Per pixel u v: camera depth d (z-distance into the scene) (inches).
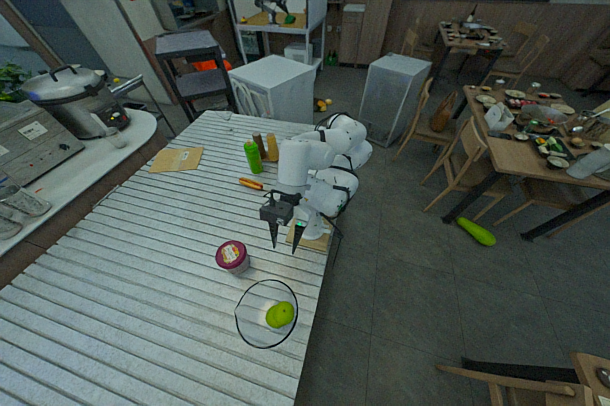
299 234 21.19
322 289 60.54
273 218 17.16
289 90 74.76
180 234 35.73
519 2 125.61
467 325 54.35
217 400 22.64
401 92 80.38
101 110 46.39
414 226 73.38
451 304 57.53
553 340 52.05
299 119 88.11
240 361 24.73
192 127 56.66
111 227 37.38
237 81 77.04
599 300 57.60
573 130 56.70
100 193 42.91
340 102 130.81
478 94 74.70
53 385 23.66
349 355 50.79
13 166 37.54
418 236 70.88
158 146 53.76
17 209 33.14
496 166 51.56
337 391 46.75
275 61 82.93
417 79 79.48
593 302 57.31
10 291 30.20
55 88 40.72
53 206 36.76
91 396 23.00
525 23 126.55
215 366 24.84
